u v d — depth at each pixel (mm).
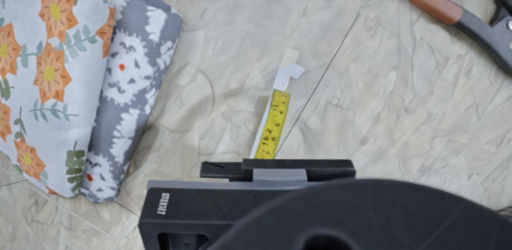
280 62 283
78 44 239
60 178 281
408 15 268
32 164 285
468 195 302
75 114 259
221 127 299
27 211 332
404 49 275
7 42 266
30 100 264
